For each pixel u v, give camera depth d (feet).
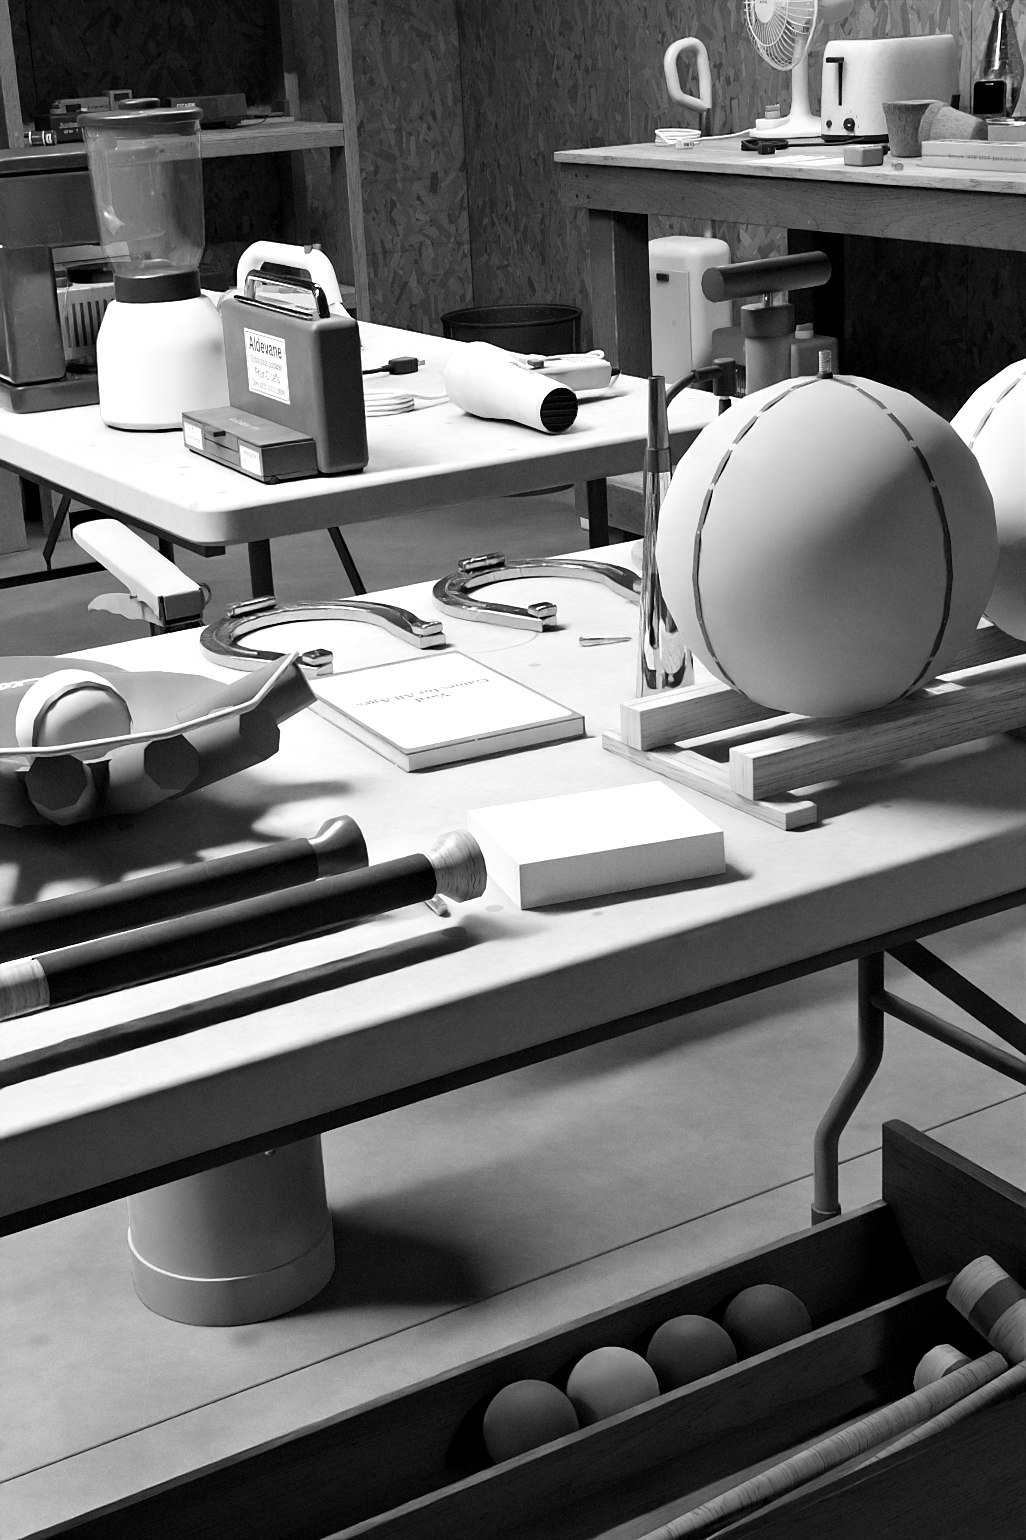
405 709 5.146
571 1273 7.426
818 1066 8.734
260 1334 7.178
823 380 4.579
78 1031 3.724
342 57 18.139
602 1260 7.491
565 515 17.933
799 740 4.538
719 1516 5.714
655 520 5.131
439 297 20.724
